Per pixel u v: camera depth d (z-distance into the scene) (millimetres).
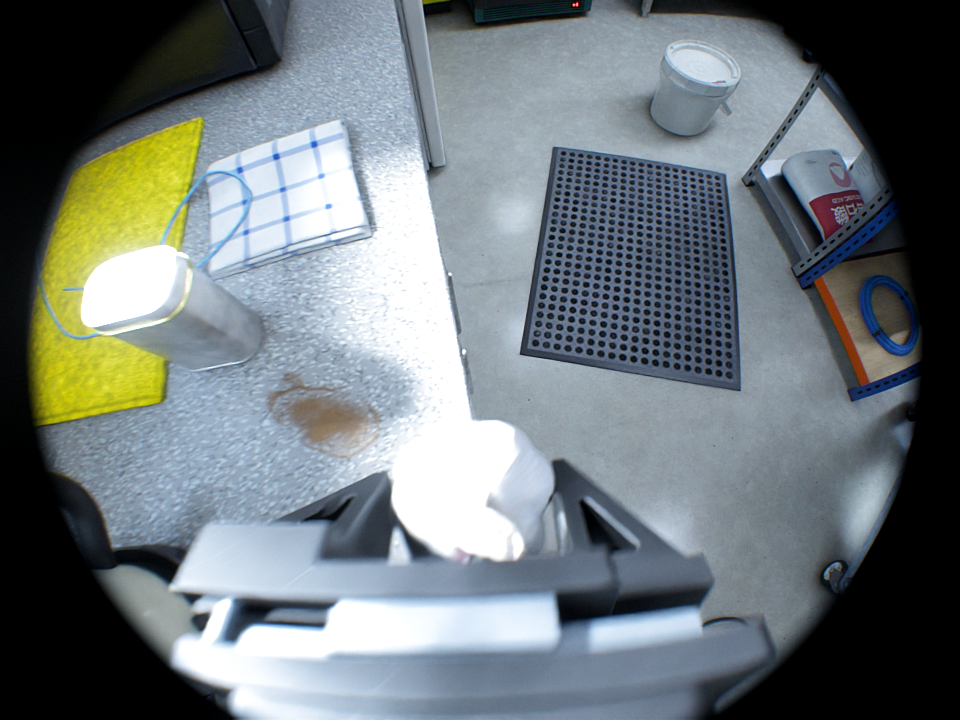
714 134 1524
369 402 295
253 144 400
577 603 68
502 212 1420
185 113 431
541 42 1773
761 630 53
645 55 1720
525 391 1188
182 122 425
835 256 1091
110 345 319
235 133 409
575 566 67
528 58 1730
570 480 115
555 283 1294
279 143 374
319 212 350
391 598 66
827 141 1511
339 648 61
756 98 1605
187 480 280
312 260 342
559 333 1232
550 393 1182
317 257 343
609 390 1177
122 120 444
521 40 1785
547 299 1275
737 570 982
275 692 52
